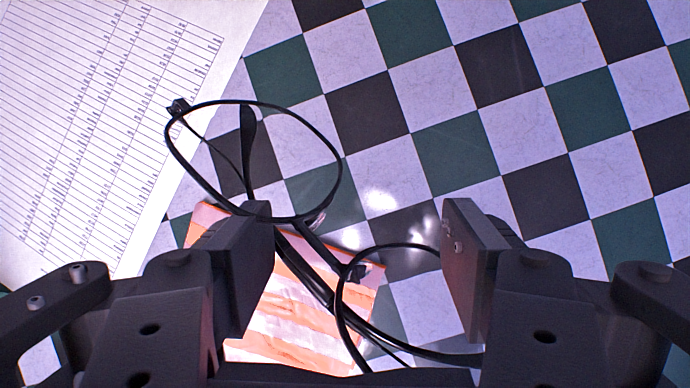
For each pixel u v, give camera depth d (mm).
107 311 70
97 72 374
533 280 63
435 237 328
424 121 328
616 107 304
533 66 314
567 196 312
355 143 337
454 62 324
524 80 315
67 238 381
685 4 292
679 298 54
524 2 314
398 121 331
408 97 330
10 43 391
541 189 315
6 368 55
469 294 84
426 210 329
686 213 296
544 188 314
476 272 79
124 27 369
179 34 360
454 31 323
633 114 302
